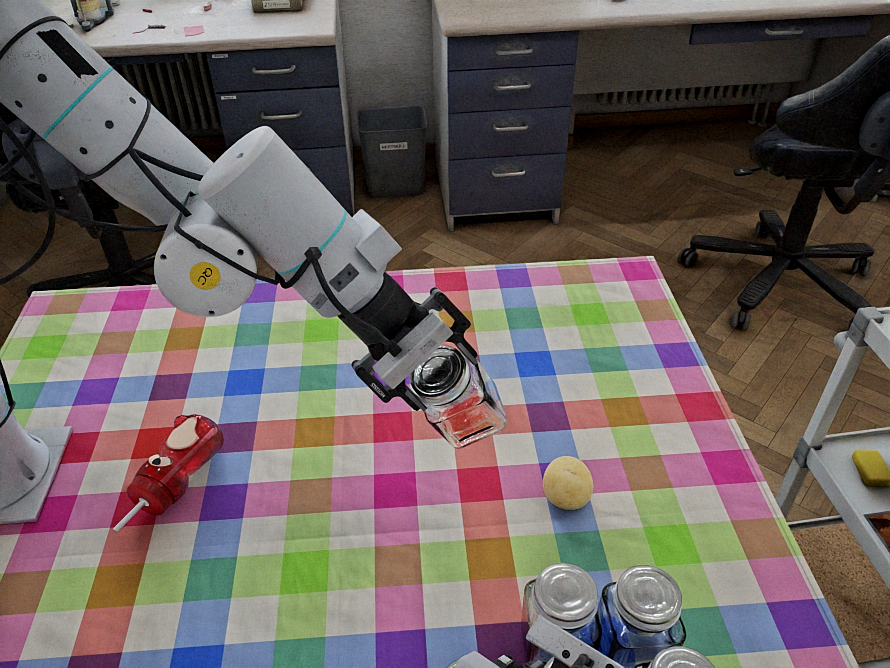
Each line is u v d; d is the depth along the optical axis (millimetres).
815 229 2947
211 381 1318
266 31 2440
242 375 1328
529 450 1187
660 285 1502
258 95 2534
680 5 2498
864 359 2386
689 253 2750
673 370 1318
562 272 1541
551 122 2694
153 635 967
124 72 3136
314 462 1177
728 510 1095
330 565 1039
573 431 1216
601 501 1111
